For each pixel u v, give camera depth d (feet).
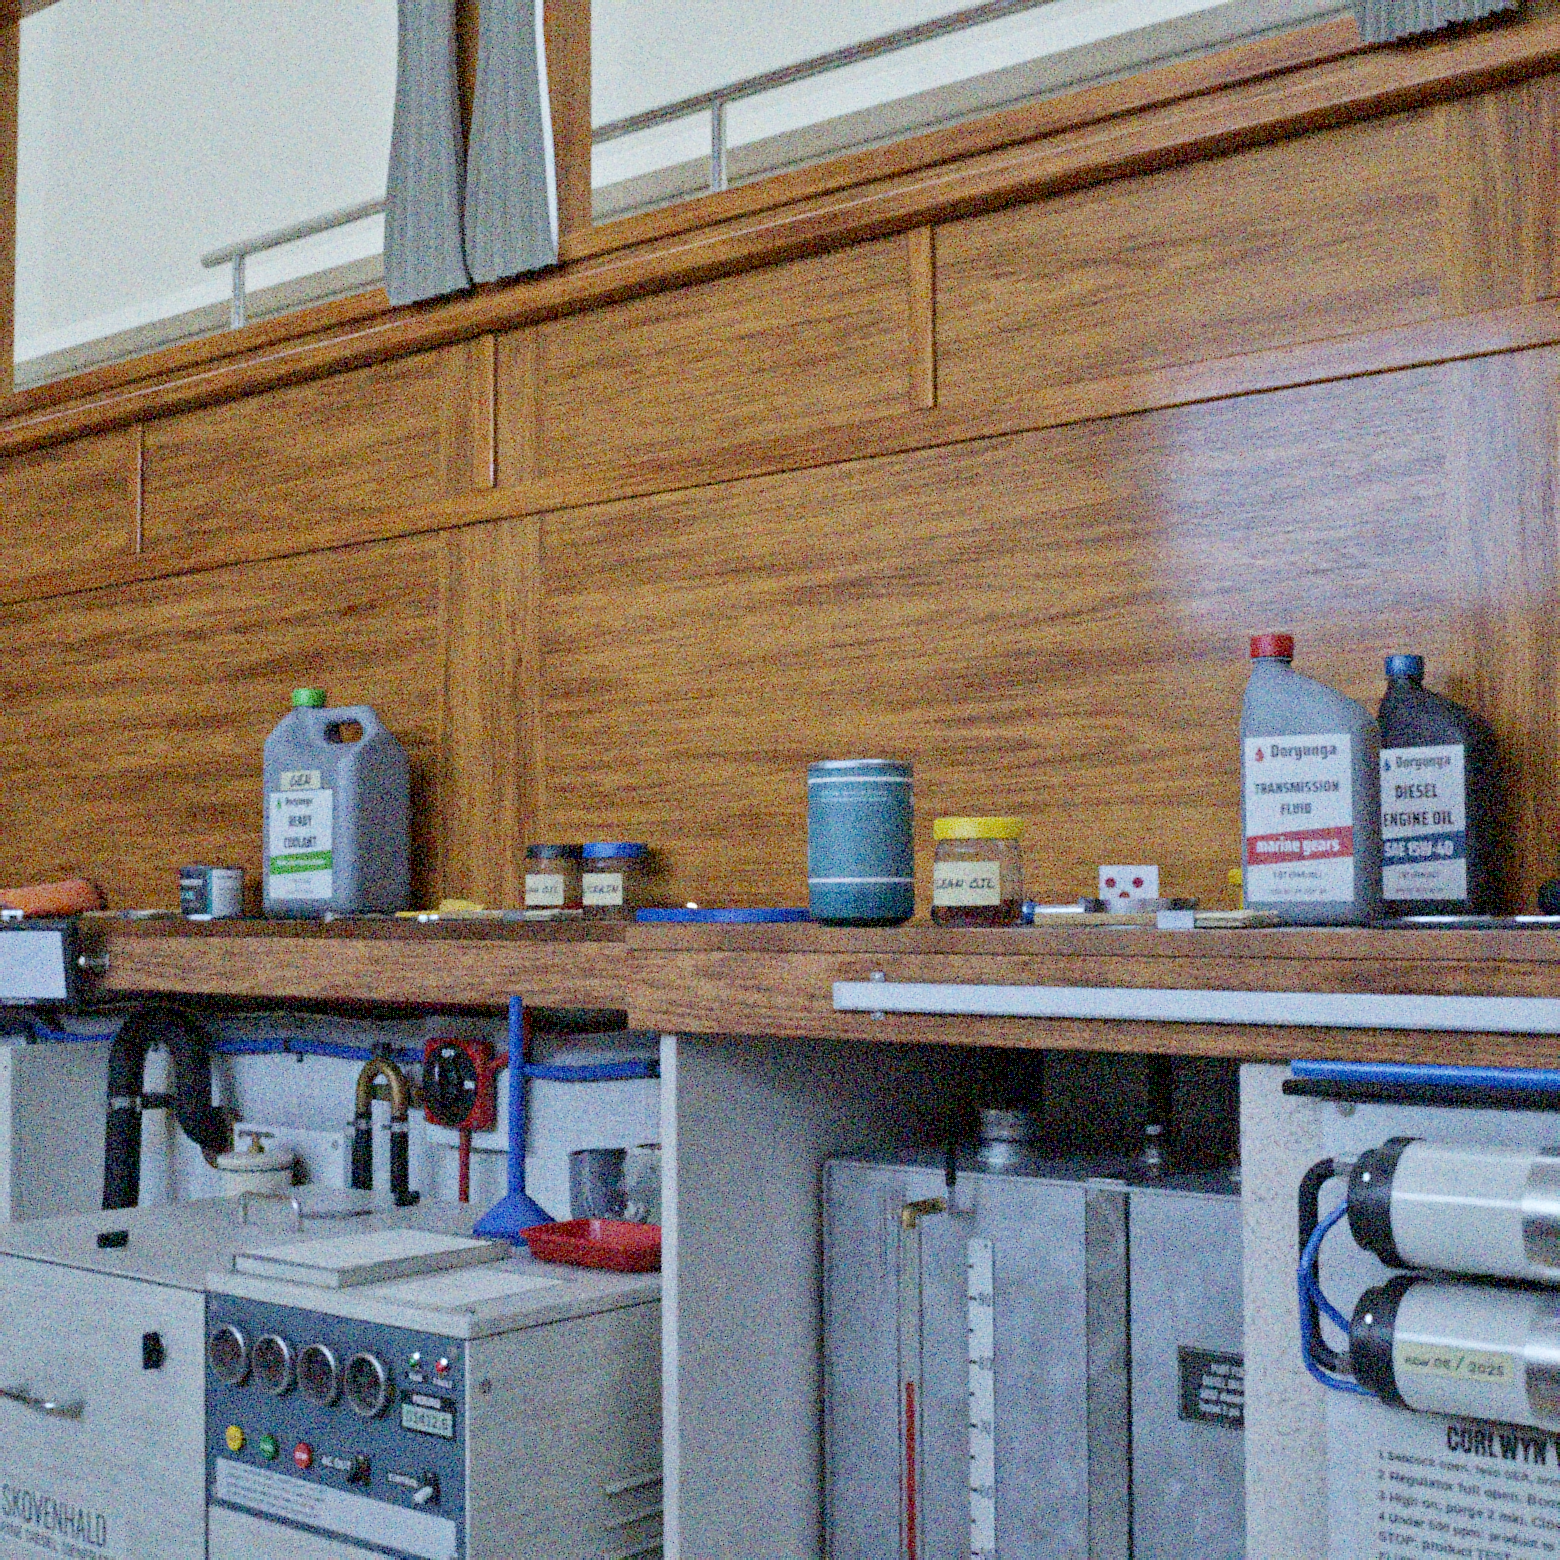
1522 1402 4.348
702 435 8.319
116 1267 7.070
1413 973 4.816
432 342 9.236
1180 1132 6.907
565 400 8.804
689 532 8.345
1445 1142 4.586
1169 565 7.003
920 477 7.651
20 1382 7.359
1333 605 6.633
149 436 10.668
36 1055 10.247
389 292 9.334
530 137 8.802
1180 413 6.995
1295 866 5.574
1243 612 6.828
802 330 8.019
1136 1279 6.057
